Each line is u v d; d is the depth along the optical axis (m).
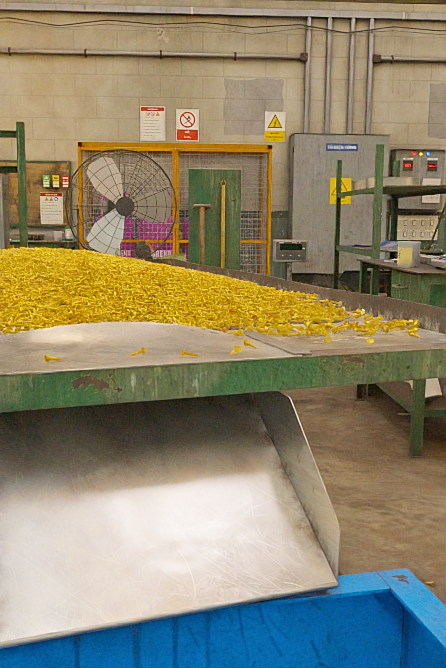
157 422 1.169
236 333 1.309
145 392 1.066
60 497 1.022
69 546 0.964
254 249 7.254
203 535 1.017
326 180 6.953
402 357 1.210
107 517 1.011
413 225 7.280
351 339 1.335
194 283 1.720
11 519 0.980
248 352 1.169
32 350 1.159
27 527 0.975
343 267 7.087
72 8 6.806
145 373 1.062
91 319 1.486
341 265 7.083
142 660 1.002
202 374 1.093
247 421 1.208
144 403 1.196
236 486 1.096
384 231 7.057
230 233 5.417
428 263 3.796
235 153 6.503
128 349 1.186
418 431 3.342
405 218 7.267
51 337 1.218
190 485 1.082
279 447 1.157
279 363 1.134
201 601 0.938
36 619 0.879
